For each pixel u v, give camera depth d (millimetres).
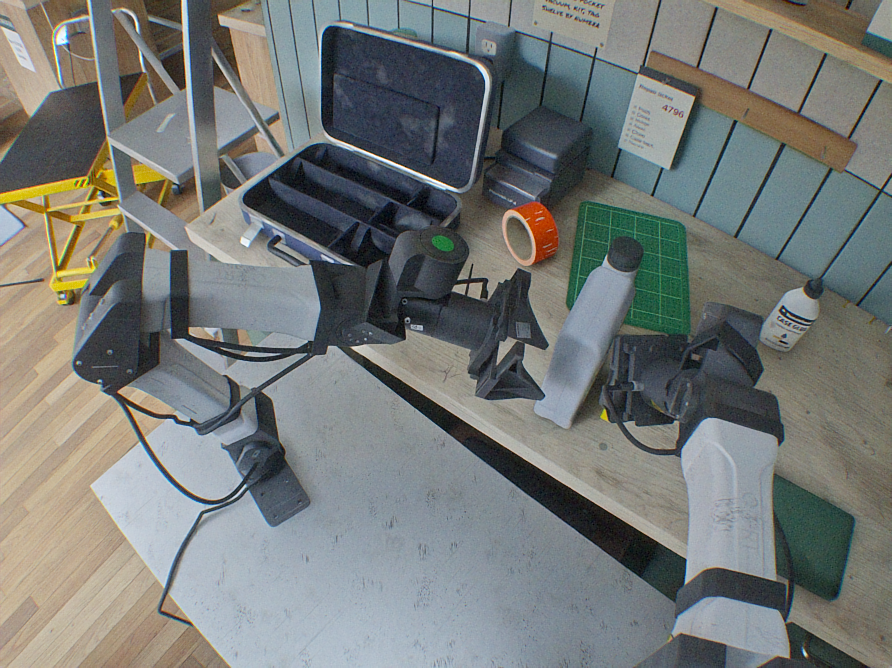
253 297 491
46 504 1504
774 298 938
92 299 470
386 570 711
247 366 897
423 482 788
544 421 783
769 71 779
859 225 846
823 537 669
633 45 902
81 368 454
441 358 843
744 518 320
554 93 1078
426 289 552
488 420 783
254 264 952
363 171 1077
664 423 592
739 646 257
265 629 656
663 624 667
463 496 776
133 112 2546
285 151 2040
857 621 597
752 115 836
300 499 756
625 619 673
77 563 1405
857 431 774
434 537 740
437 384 816
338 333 554
